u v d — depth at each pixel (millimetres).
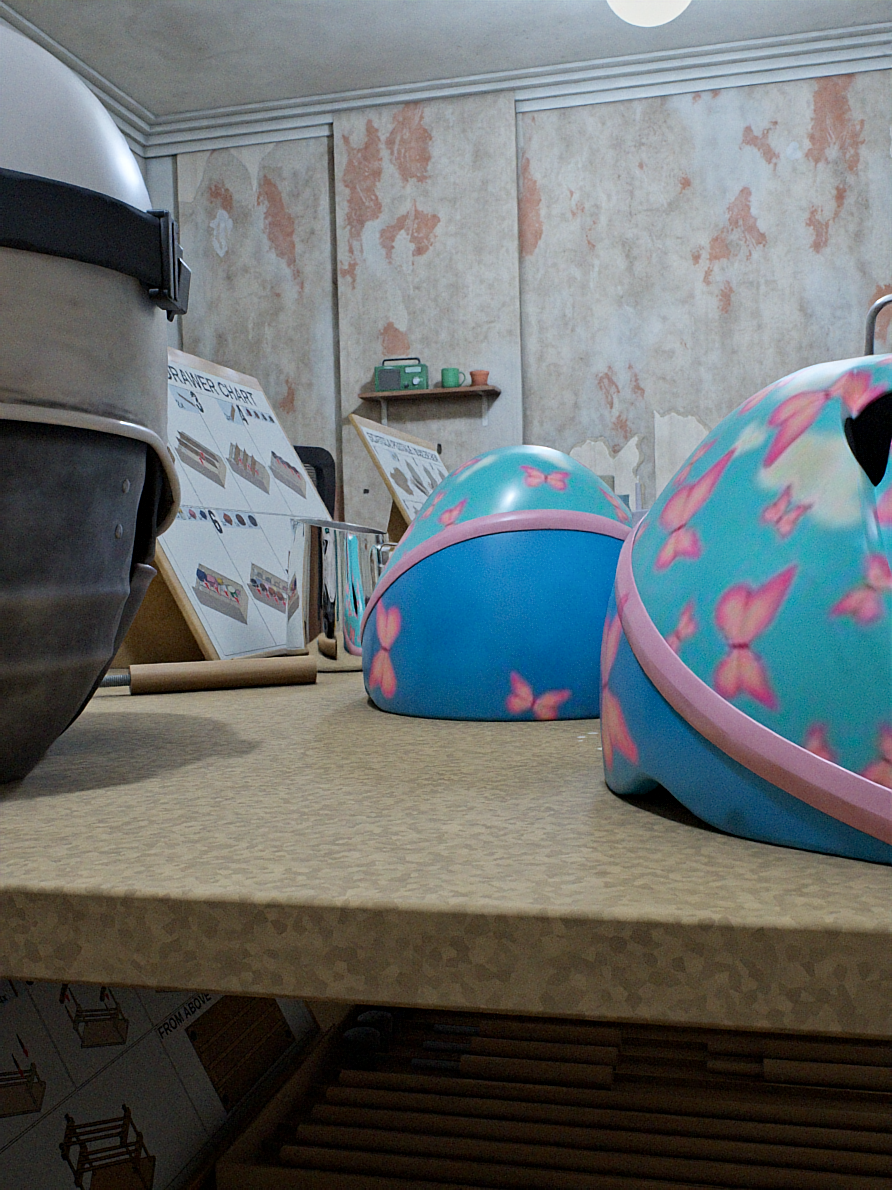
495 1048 965
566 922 262
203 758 487
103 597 453
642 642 358
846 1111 842
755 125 5089
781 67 5016
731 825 326
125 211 417
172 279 443
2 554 402
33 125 396
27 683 421
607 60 5075
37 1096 710
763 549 330
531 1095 890
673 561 362
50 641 426
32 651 418
